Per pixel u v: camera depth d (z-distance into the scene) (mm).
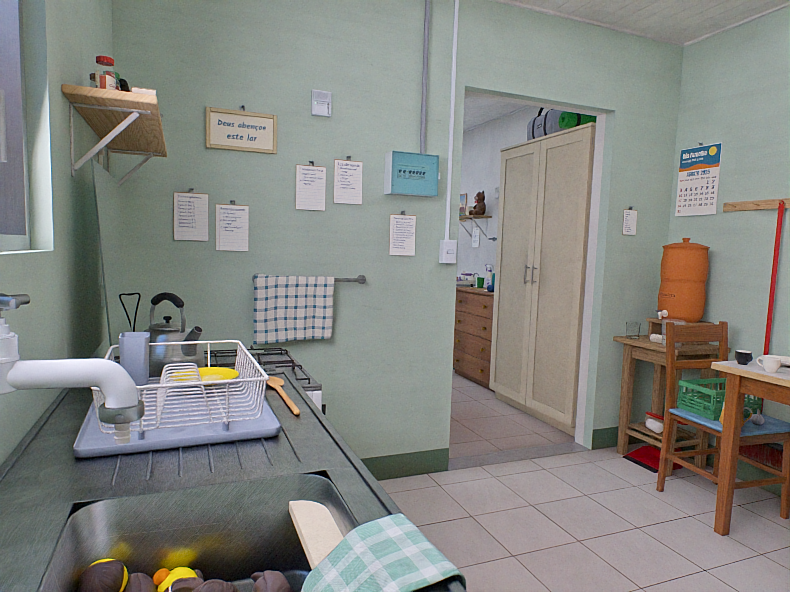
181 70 2209
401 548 603
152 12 2148
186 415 986
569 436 3509
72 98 1263
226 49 2265
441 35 2626
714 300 3047
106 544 707
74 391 1201
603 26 2966
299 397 1211
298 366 1676
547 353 3677
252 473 803
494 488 2703
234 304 2388
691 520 2440
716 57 3025
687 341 2710
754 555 2168
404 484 2716
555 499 2604
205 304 2341
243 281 2392
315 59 2409
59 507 683
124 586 671
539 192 3734
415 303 2726
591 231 3265
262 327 2365
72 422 999
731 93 2944
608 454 3215
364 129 2529
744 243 2882
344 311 2586
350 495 742
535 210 3778
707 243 3085
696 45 3142
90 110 1375
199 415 1051
